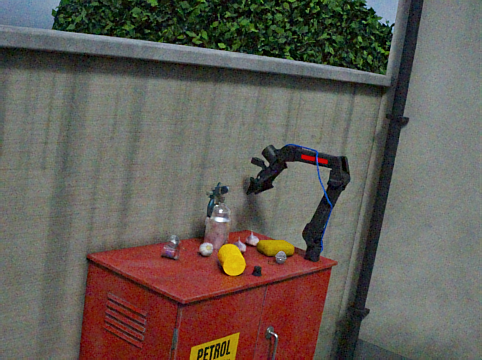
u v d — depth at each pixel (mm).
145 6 6119
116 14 5981
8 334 2524
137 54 2614
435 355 3990
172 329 2482
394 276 4134
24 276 2524
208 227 3055
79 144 2577
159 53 2694
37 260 2553
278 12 7591
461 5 3801
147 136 2822
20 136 2377
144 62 2717
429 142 3965
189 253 2939
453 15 3834
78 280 2724
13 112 2333
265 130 3379
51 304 2648
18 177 2409
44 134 2450
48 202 2532
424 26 3944
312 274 3047
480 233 3804
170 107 2879
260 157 3400
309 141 3676
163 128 2878
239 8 7012
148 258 2791
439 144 3929
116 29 6093
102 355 2718
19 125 2363
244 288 2672
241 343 2773
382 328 4193
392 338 4155
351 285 4311
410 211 4056
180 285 2556
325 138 3782
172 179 2987
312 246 3079
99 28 6037
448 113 3887
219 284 2632
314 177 3790
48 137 2466
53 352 2708
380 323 4200
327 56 8362
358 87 3913
